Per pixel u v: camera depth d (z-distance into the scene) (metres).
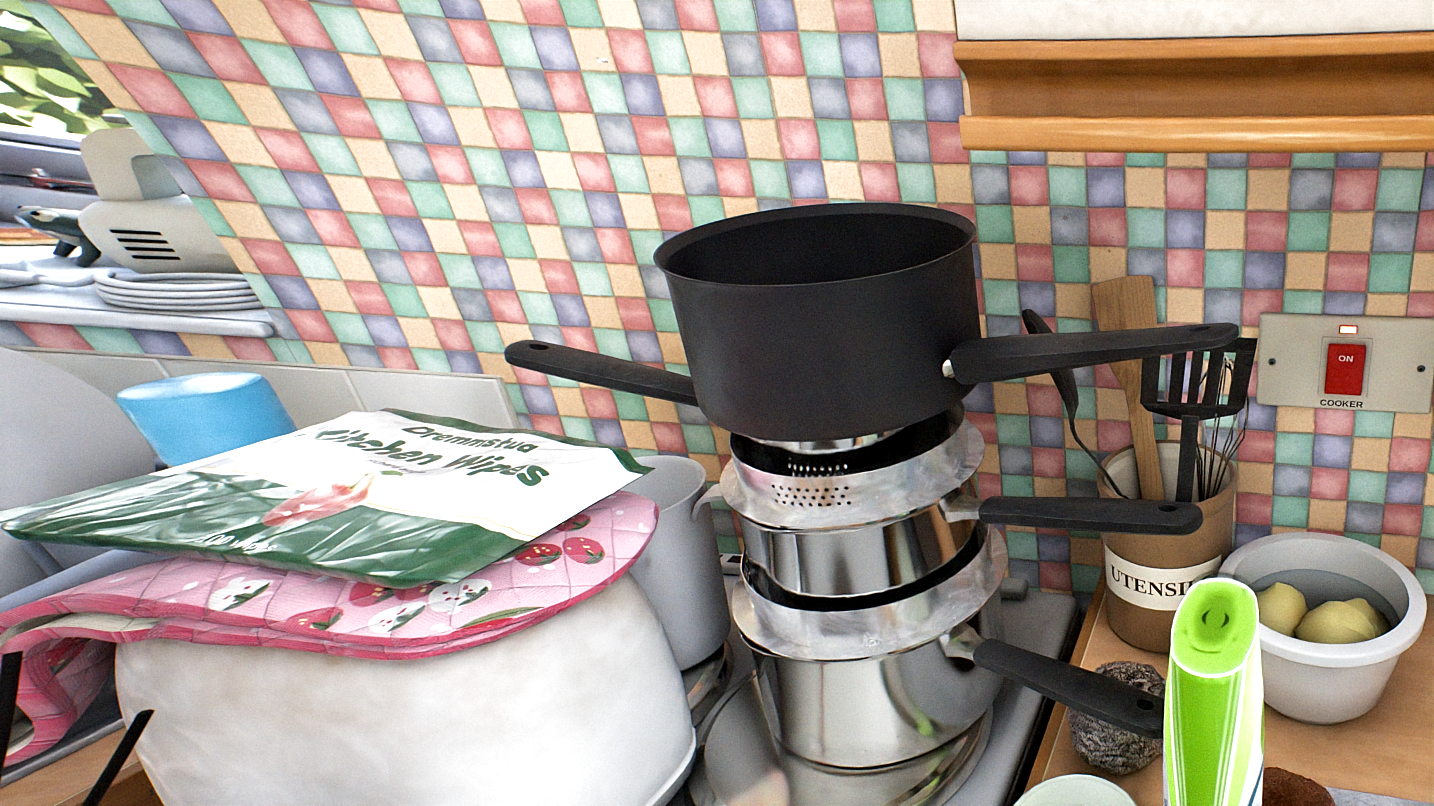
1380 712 0.753
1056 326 0.843
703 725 0.754
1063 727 0.746
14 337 1.060
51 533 0.609
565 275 0.922
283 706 0.585
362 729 0.578
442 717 0.571
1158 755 0.704
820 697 0.672
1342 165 0.735
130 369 1.054
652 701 0.651
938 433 0.666
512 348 0.691
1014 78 0.455
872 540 0.632
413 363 1.003
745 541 0.669
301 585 0.578
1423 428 0.816
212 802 0.633
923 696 0.687
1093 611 0.873
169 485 0.641
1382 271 0.765
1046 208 0.797
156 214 1.078
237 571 0.587
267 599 0.570
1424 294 0.766
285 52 0.876
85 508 0.626
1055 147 0.449
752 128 0.819
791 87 0.796
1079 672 0.618
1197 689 0.455
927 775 0.695
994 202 0.804
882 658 0.658
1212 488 0.840
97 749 0.810
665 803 0.681
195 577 0.586
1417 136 0.416
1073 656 0.819
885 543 0.637
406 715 0.571
